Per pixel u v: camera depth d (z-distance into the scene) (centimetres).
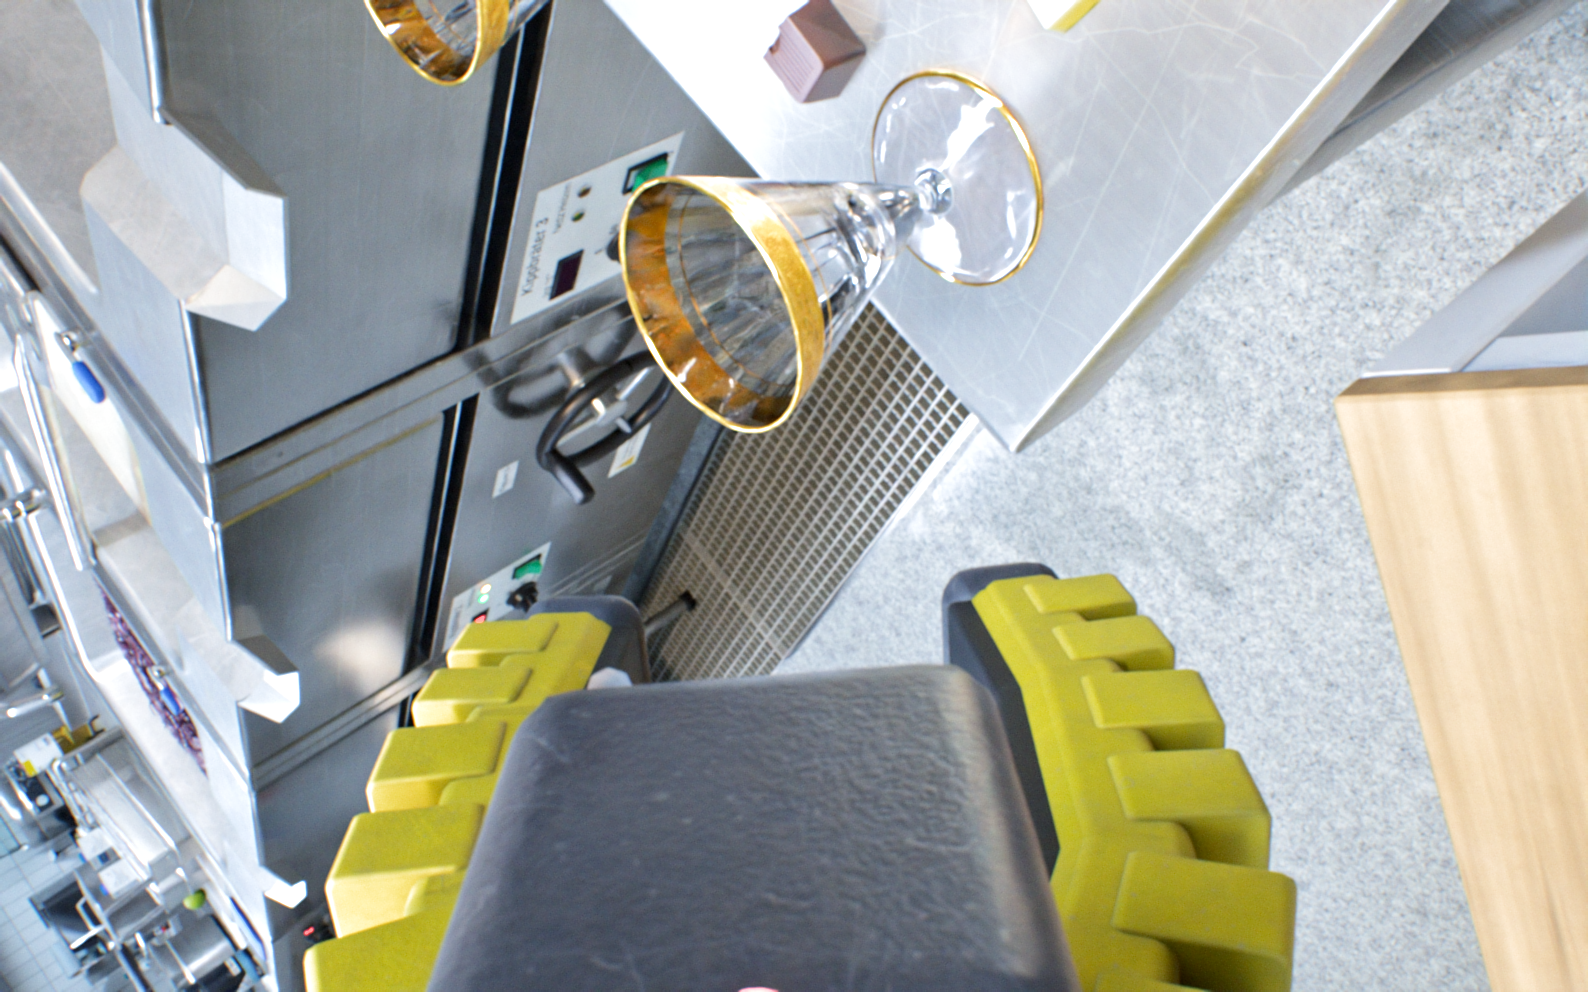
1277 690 162.2
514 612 215.9
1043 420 43.6
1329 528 145.0
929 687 6.1
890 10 39.8
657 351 38.8
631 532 224.6
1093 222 38.0
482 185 120.4
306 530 141.0
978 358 44.2
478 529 175.0
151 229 100.6
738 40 45.4
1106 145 36.4
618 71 111.5
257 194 88.2
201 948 374.1
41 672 328.9
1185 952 9.5
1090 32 35.1
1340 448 139.2
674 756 5.7
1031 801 11.4
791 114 45.2
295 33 83.8
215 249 98.1
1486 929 43.4
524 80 106.8
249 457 121.3
